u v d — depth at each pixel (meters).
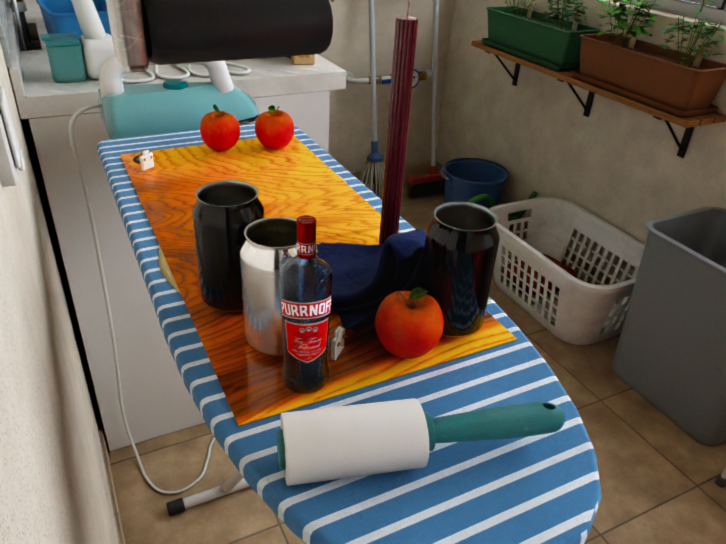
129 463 1.528
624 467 1.589
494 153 2.683
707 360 1.582
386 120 2.872
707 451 1.648
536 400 0.525
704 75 1.631
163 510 1.420
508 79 2.507
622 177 2.095
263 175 0.888
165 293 0.632
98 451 1.256
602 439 1.668
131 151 0.946
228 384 0.521
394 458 0.429
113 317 1.369
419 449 0.431
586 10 2.089
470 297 0.556
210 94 1.085
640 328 1.758
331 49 2.577
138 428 1.558
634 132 2.015
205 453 1.565
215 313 0.605
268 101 1.279
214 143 0.931
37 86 1.131
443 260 0.541
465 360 0.565
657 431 1.702
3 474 0.262
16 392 0.348
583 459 0.473
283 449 0.424
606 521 1.450
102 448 1.473
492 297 2.221
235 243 0.557
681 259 1.582
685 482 1.558
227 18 0.210
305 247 0.452
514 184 2.605
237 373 0.533
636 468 1.589
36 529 0.313
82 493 0.639
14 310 0.421
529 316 2.133
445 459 0.466
